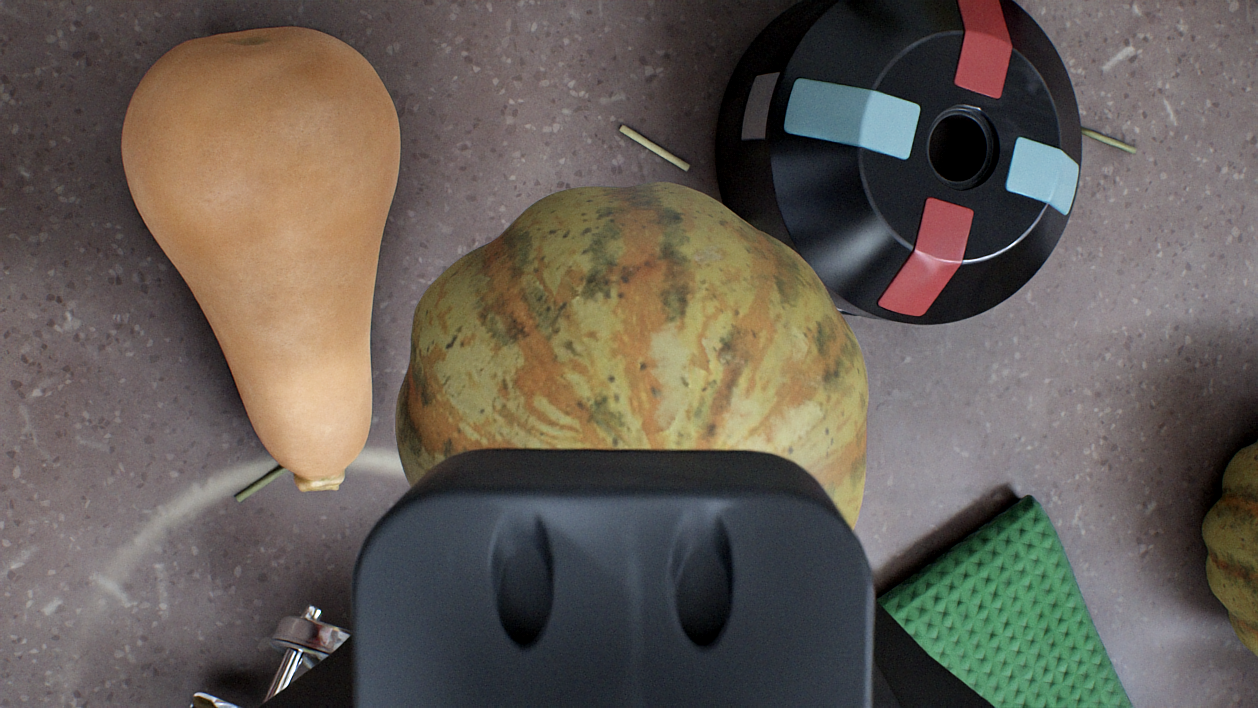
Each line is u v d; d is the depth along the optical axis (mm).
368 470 412
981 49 389
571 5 416
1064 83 412
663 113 427
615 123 423
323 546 410
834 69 387
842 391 258
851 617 130
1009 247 398
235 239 339
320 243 346
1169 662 501
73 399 387
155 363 392
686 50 427
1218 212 488
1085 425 480
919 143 387
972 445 468
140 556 396
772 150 393
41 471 386
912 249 390
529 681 130
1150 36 473
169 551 398
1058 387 476
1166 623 499
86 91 380
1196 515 498
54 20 375
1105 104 470
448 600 130
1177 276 485
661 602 130
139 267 388
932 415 463
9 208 377
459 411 253
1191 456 495
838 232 392
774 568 129
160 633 399
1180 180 482
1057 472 479
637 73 423
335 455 383
